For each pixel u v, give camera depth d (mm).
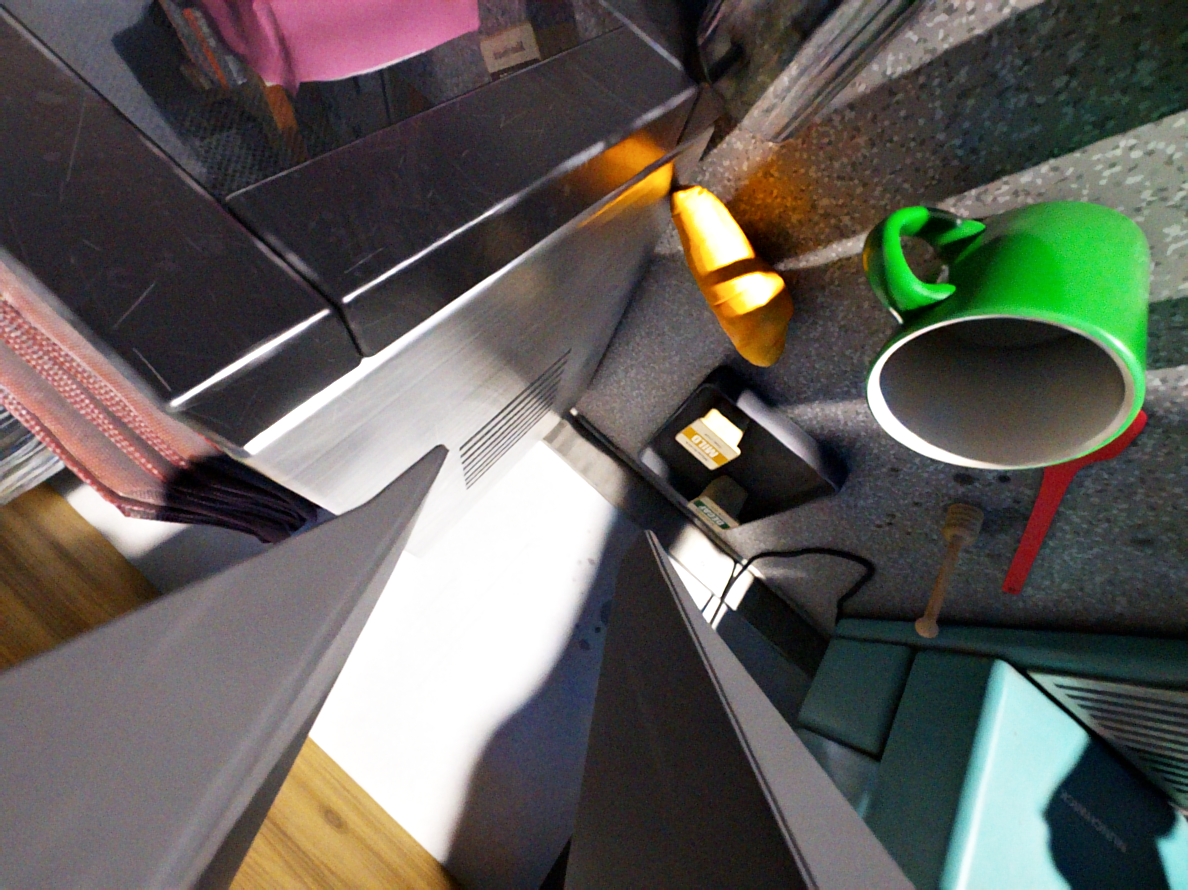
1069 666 307
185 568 458
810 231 247
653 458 534
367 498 204
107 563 415
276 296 100
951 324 228
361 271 108
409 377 154
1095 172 166
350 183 116
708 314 337
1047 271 146
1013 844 287
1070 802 309
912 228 182
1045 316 133
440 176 125
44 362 180
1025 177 179
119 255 94
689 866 57
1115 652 285
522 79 149
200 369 90
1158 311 181
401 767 445
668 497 605
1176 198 158
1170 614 267
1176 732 279
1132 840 311
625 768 75
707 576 587
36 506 404
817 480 384
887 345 171
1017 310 137
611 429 582
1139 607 277
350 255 109
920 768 329
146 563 451
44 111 101
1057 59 154
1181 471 214
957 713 336
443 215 120
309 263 105
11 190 93
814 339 293
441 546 529
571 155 142
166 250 97
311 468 145
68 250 92
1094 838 304
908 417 201
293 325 99
